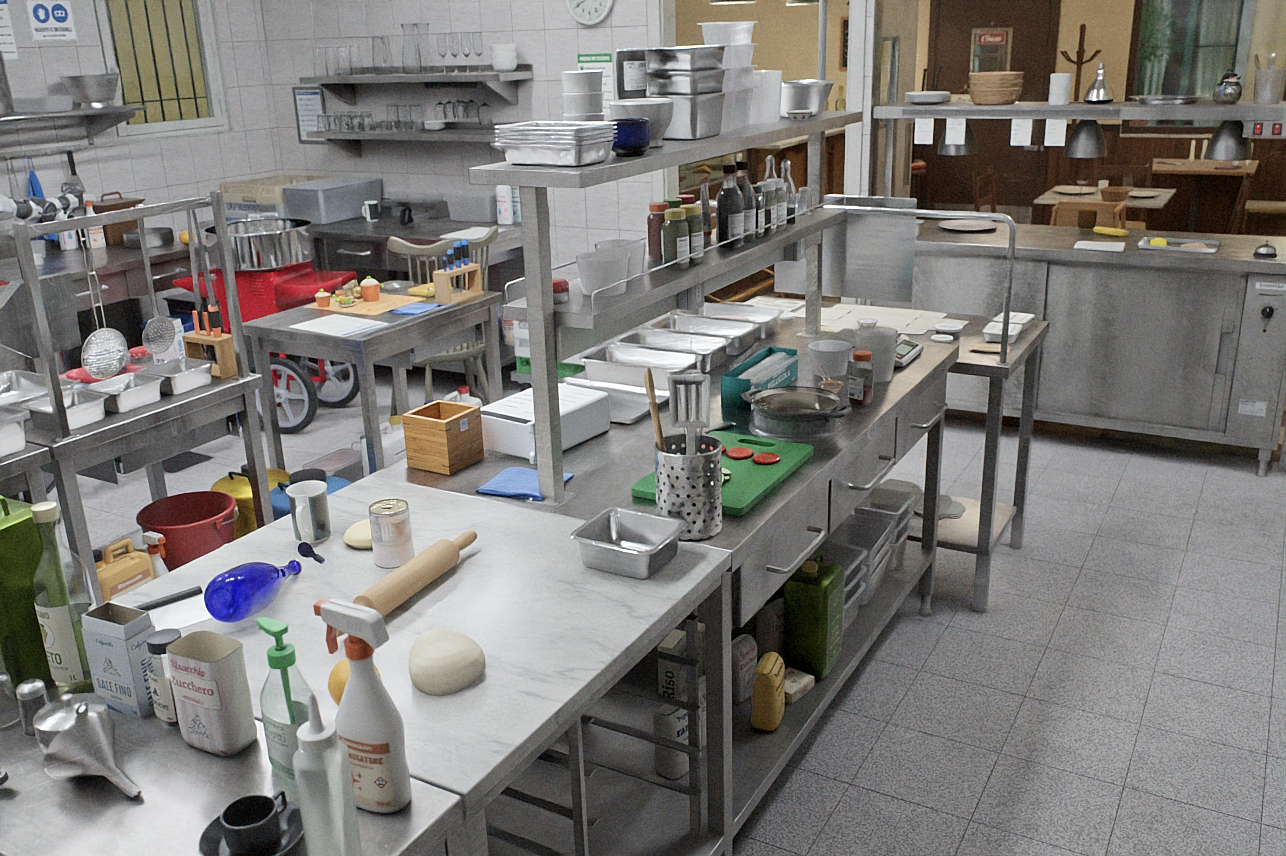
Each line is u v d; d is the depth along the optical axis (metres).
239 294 5.485
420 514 2.314
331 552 2.155
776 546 2.332
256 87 6.796
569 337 2.291
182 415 3.258
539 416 2.299
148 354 3.626
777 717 2.682
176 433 3.249
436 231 5.946
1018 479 4.029
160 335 3.221
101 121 5.822
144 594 2.015
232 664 1.515
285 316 4.189
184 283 5.563
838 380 3.096
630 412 2.887
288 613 1.929
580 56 5.770
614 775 2.544
